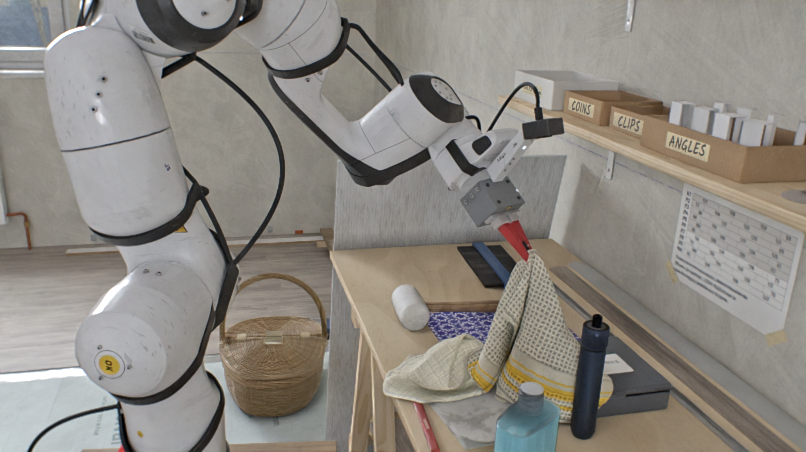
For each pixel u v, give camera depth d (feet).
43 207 11.940
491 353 3.449
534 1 6.294
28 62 11.437
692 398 3.695
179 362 2.334
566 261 5.522
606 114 4.285
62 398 7.811
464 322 4.427
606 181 5.271
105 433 7.242
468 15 7.920
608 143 3.928
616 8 5.030
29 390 7.936
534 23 6.316
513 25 6.756
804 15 3.442
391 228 5.587
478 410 3.475
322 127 3.143
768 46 3.674
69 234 12.190
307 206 13.125
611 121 4.222
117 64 2.230
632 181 4.940
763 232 3.766
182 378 2.387
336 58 2.838
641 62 4.769
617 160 5.113
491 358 3.454
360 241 5.578
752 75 3.793
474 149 3.349
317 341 7.972
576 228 5.751
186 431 2.572
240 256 2.700
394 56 11.223
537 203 5.811
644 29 4.718
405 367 3.843
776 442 3.325
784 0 3.557
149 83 2.328
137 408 2.468
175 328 2.297
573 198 5.775
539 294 3.317
